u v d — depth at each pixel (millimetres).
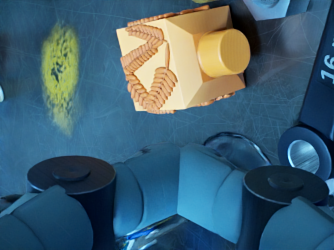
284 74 278
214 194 106
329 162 248
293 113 281
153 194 106
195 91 268
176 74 264
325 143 247
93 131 432
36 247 82
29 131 518
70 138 463
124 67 291
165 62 265
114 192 101
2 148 579
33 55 469
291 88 277
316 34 257
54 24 429
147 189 105
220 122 322
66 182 97
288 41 270
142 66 282
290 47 270
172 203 111
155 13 337
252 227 99
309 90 248
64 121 462
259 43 284
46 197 90
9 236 80
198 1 279
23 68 490
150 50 272
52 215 88
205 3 304
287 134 261
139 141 389
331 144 249
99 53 394
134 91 291
